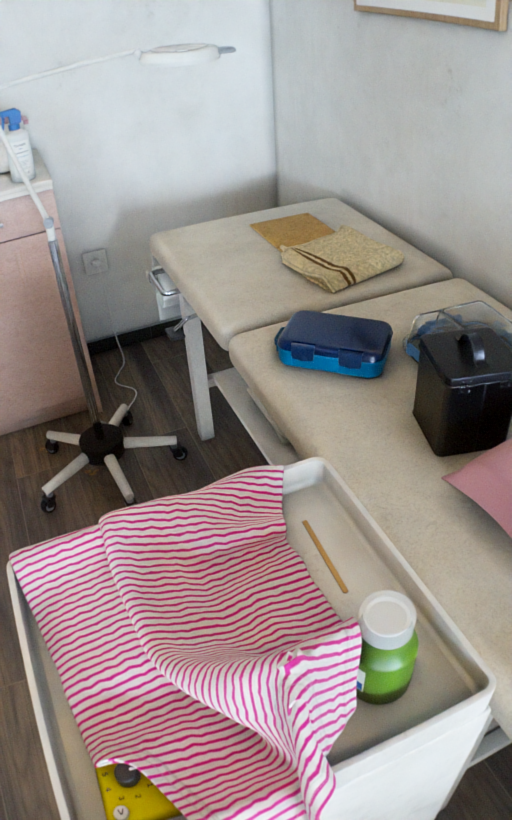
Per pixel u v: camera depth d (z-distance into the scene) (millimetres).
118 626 625
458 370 968
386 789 584
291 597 668
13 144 1678
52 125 2057
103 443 1952
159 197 2372
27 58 1893
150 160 2275
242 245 1759
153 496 1960
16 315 1950
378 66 1655
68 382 2162
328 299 1497
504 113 1293
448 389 968
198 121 2263
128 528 707
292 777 487
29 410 2156
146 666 590
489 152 1380
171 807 485
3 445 2184
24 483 2026
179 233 1855
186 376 2461
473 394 978
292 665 451
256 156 2435
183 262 1691
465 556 884
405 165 1700
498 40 1226
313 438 1110
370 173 1877
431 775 623
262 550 723
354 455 1065
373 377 1236
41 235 1844
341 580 690
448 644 609
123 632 619
